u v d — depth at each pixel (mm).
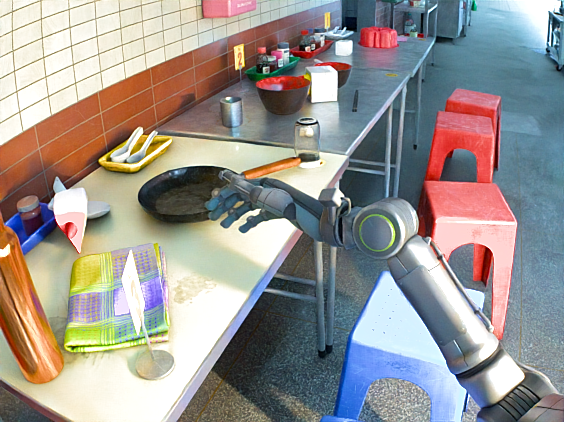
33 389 586
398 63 2128
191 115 1526
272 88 1558
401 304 1163
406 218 643
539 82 4859
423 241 655
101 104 1213
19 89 917
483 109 2483
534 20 10398
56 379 608
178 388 614
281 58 1940
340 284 1970
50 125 1048
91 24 1090
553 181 2778
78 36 1058
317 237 703
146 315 715
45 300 753
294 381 1546
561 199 2585
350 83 1823
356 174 2813
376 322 1109
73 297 741
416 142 3084
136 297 586
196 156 1245
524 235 2269
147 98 1403
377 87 1777
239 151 1266
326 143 1307
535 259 2100
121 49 1234
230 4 1521
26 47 897
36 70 954
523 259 2102
